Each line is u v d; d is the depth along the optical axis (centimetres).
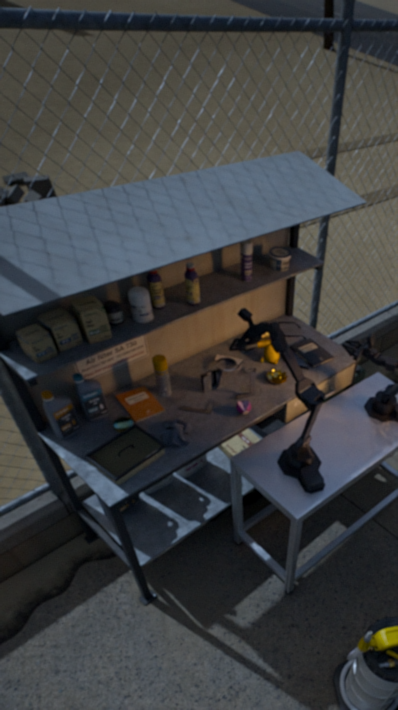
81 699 223.6
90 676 230.3
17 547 245.6
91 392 204.6
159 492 265.3
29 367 171.9
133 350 223.3
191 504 263.6
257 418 232.1
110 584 260.1
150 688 231.1
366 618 270.6
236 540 285.3
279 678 243.3
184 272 218.6
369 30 227.8
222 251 227.5
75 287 145.4
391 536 307.7
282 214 196.5
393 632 188.7
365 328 395.5
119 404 224.1
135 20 159.5
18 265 143.8
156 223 171.7
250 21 186.5
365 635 181.2
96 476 197.2
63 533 264.7
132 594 258.6
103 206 168.6
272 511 291.9
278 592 272.3
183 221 176.5
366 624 268.4
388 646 185.3
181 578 268.6
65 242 154.2
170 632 249.2
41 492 246.0
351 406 265.1
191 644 247.1
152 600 258.2
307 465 227.9
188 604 260.0
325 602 272.9
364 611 273.0
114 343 187.0
